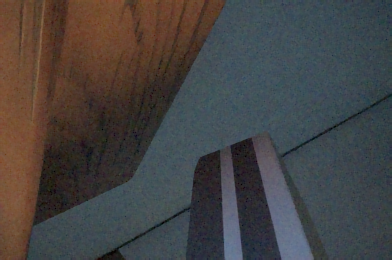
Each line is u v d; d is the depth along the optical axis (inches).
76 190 6.19
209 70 6.75
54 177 5.36
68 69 3.66
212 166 3.03
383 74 16.60
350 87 14.88
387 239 17.97
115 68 4.07
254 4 5.80
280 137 15.10
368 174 19.65
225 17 5.63
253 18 6.13
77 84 3.93
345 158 19.75
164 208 13.70
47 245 9.60
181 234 15.34
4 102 2.00
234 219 2.27
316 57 9.53
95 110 4.53
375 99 21.48
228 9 5.50
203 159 3.22
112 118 4.92
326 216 17.67
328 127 20.07
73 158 5.22
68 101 4.08
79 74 3.81
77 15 3.17
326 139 20.05
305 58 9.12
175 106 7.18
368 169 19.82
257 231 2.08
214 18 4.37
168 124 7.69
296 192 3.03
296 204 2.34
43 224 8.28
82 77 3.88
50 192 5.69
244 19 5.99
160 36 4.06
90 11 3.21
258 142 3.07
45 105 2.25
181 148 9.36
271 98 10.20
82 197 6.59
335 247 16.99
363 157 20.14
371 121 21.68
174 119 7.65
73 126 4.54
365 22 9.47
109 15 3.38
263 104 10.23
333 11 7.75
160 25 3.91
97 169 5.98
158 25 3.89
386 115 22.28
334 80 12.51
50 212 6.32
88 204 8.86
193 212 2.59
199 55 6.12
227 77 7.44
